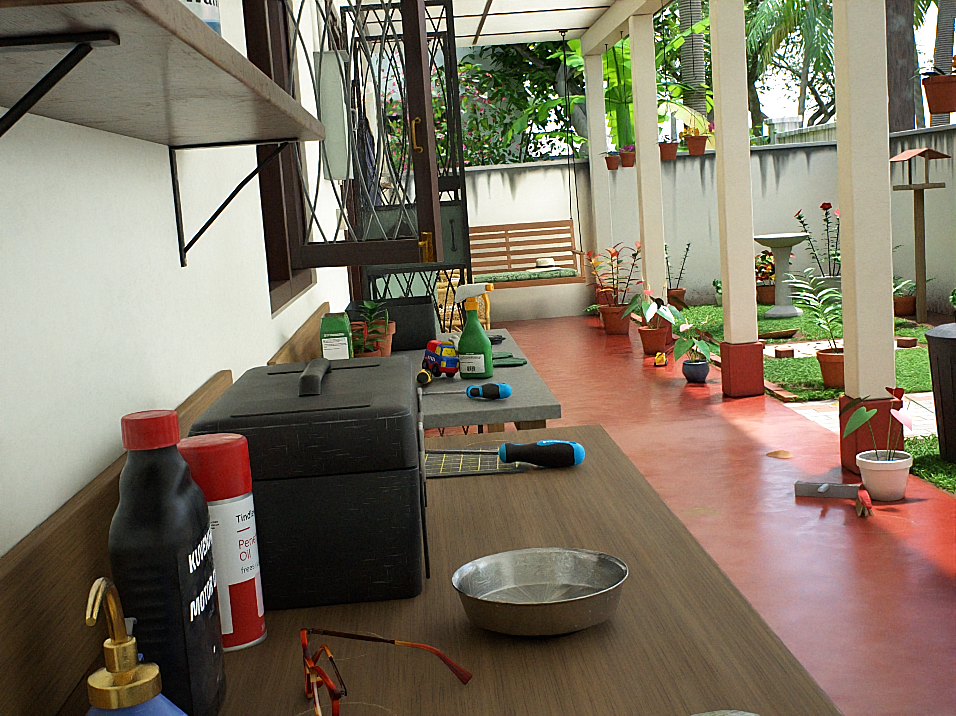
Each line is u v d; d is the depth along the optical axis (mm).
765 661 915
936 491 4604
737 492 4802
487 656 966
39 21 576
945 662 3015
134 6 556
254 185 2440
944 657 3046
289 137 1600
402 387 1218
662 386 7469
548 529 1318
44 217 1047
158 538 813
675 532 1272
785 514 4440
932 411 6111
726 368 6954
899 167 10775
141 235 1409
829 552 3957
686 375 7540
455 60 5253
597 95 11617
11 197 965
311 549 1105
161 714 678
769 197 12046
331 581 1111
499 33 11062
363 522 1103
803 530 4223
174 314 1560
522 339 10444
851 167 4795
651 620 1019
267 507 1096
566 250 11646
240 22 2419
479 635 1013
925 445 5276
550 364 8789
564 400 7222
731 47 6684
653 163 9234
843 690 2895
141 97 956
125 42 662
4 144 958
